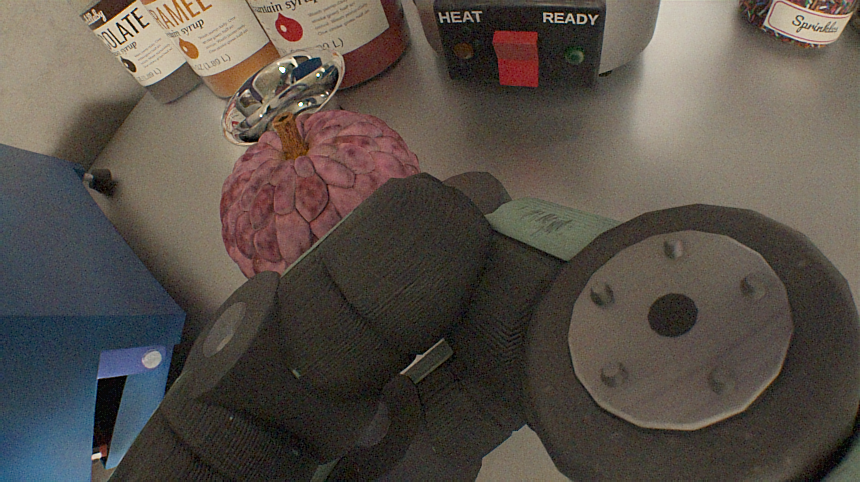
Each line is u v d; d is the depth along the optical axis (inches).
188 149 10.46
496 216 1.98
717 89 7.22
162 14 8.28
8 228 4.15
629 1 5.96
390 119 8.80
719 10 8.76
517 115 8.00
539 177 7.03
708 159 6.37
